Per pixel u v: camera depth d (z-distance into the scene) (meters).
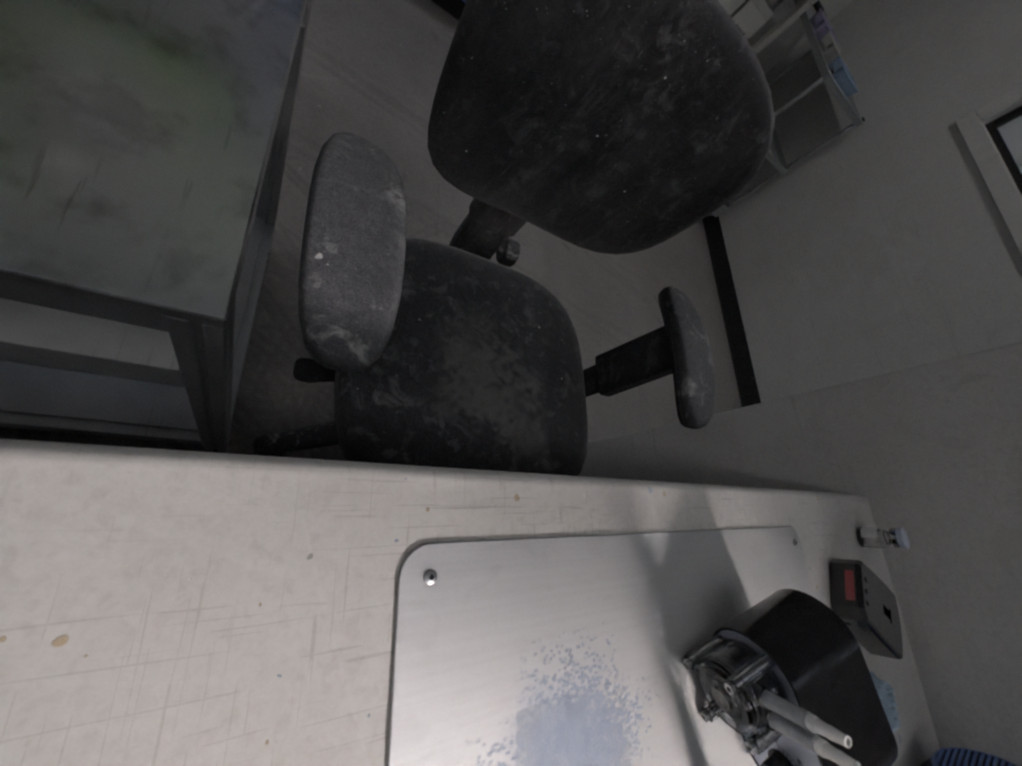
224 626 0.169
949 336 1.659
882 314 1.851
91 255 0.273
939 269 1.715
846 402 0.722
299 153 1.166
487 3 0.350
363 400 0.531
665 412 1.862
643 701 0.280
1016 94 1.599
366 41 1.431
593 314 1.753
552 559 0.269
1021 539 0.541
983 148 1.653
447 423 0.584
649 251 2.188
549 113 0.466
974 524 0.577
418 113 1.480
